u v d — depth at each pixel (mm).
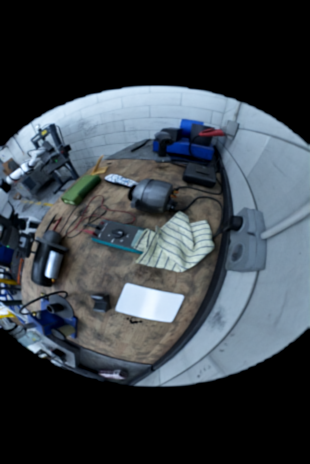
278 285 92
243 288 179
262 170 170
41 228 393
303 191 57
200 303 288
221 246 348
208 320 213
